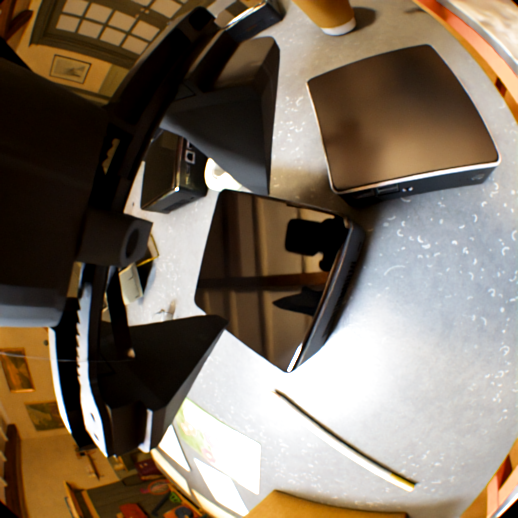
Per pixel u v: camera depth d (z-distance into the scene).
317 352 0.158
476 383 0.081
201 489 0.296
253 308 0.149
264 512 0.131
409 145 0.097
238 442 0.219
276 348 0.136
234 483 0.226
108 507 0.779
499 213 0.082
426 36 0.090
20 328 1.889
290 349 0.129
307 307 0.124
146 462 1.716
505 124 0.066
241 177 0.108
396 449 0.107
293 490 0.160
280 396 0.183
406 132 0.097
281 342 0.134
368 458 0.121
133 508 0.892
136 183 0.459
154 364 0.067
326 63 0.166
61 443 1.565
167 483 1.498
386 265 0.140
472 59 0.067
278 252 0.138
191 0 1.263
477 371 0.083
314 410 0.164
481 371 0.080
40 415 1.623
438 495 0.055
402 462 0.099
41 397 1.805
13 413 1.178
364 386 0.140
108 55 1.683
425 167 0.092
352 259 0.136
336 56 0.158
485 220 0.091
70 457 1.366
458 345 0.098
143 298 0.393
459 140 0.076
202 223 0.273
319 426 0.155
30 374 1.798
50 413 1.807
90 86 2.112
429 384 0.106
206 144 0.086
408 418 0.110
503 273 0.080
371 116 0.111
